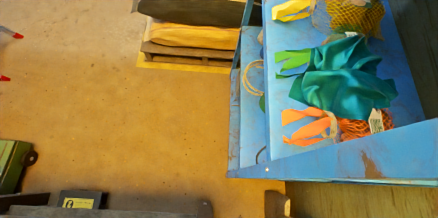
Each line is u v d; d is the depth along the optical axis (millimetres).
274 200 1079
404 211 520
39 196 1138
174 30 1277
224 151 1368
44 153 1298
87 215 975
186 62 1567
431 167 115
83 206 1127
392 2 599
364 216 648
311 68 455
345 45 416
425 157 118
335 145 202
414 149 125
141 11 1162
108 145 1338
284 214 984
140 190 1255
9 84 1444
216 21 1168
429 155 116
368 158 160
